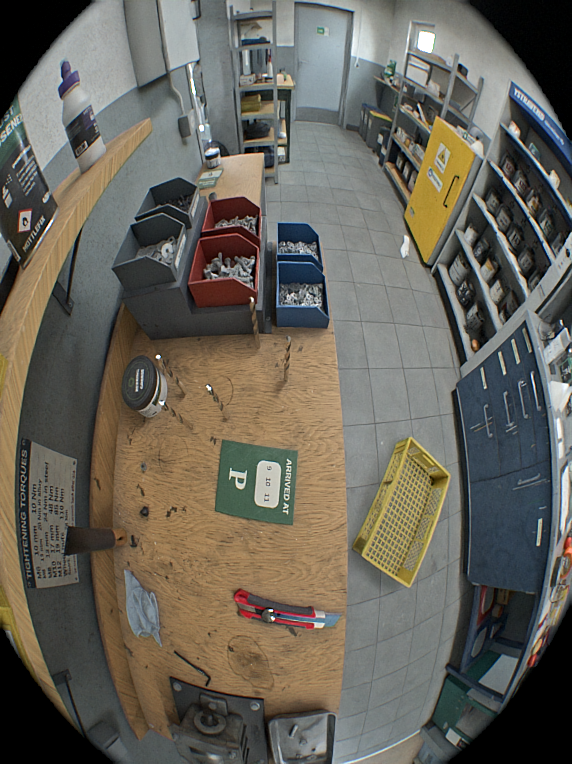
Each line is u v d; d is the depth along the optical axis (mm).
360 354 1446
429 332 1513
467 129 898
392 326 1521
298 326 480
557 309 406
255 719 194
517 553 429
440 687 511
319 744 149
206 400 432
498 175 649
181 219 379
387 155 2154
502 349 771
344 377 1394
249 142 1715
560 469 266
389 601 928
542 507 336
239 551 342
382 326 1519
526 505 464
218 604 305
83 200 101
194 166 813
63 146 141
